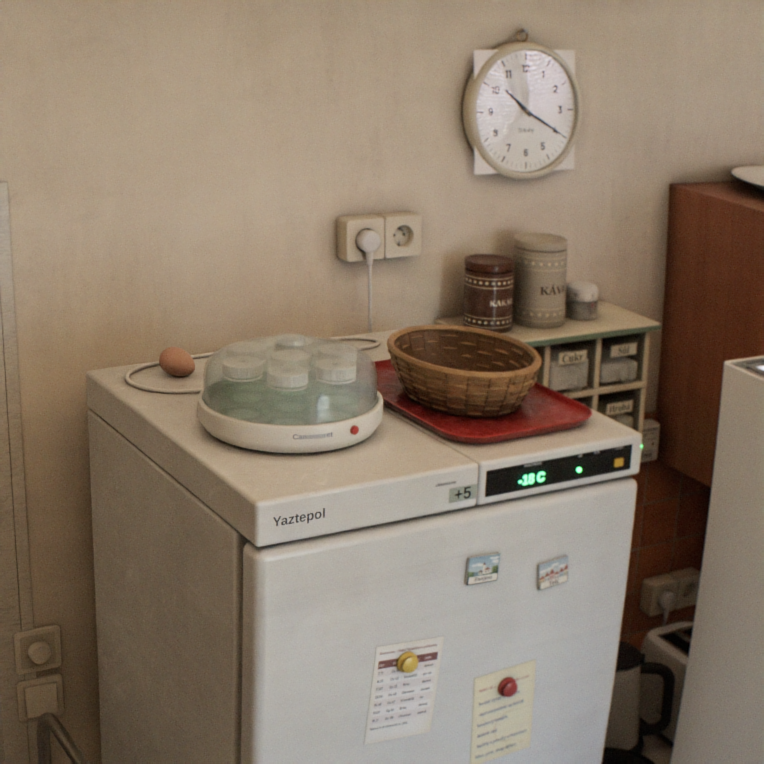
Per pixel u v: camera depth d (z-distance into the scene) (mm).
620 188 2596
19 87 2202
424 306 2552
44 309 2343
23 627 2529
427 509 1871
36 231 2293
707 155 2634
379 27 2340
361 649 1912
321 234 2442
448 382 1995
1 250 2284
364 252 2439
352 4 2311
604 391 2539
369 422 1937
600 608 2026
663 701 2722
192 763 2147
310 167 2393
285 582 1837
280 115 2345
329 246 2455
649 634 2856
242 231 2398
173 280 2392
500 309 2448
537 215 2560
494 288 2433
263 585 1830
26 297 2327
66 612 2548
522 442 1934
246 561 1845
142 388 2209
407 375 2062
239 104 2317
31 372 2374
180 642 2115
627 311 2584
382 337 2419
